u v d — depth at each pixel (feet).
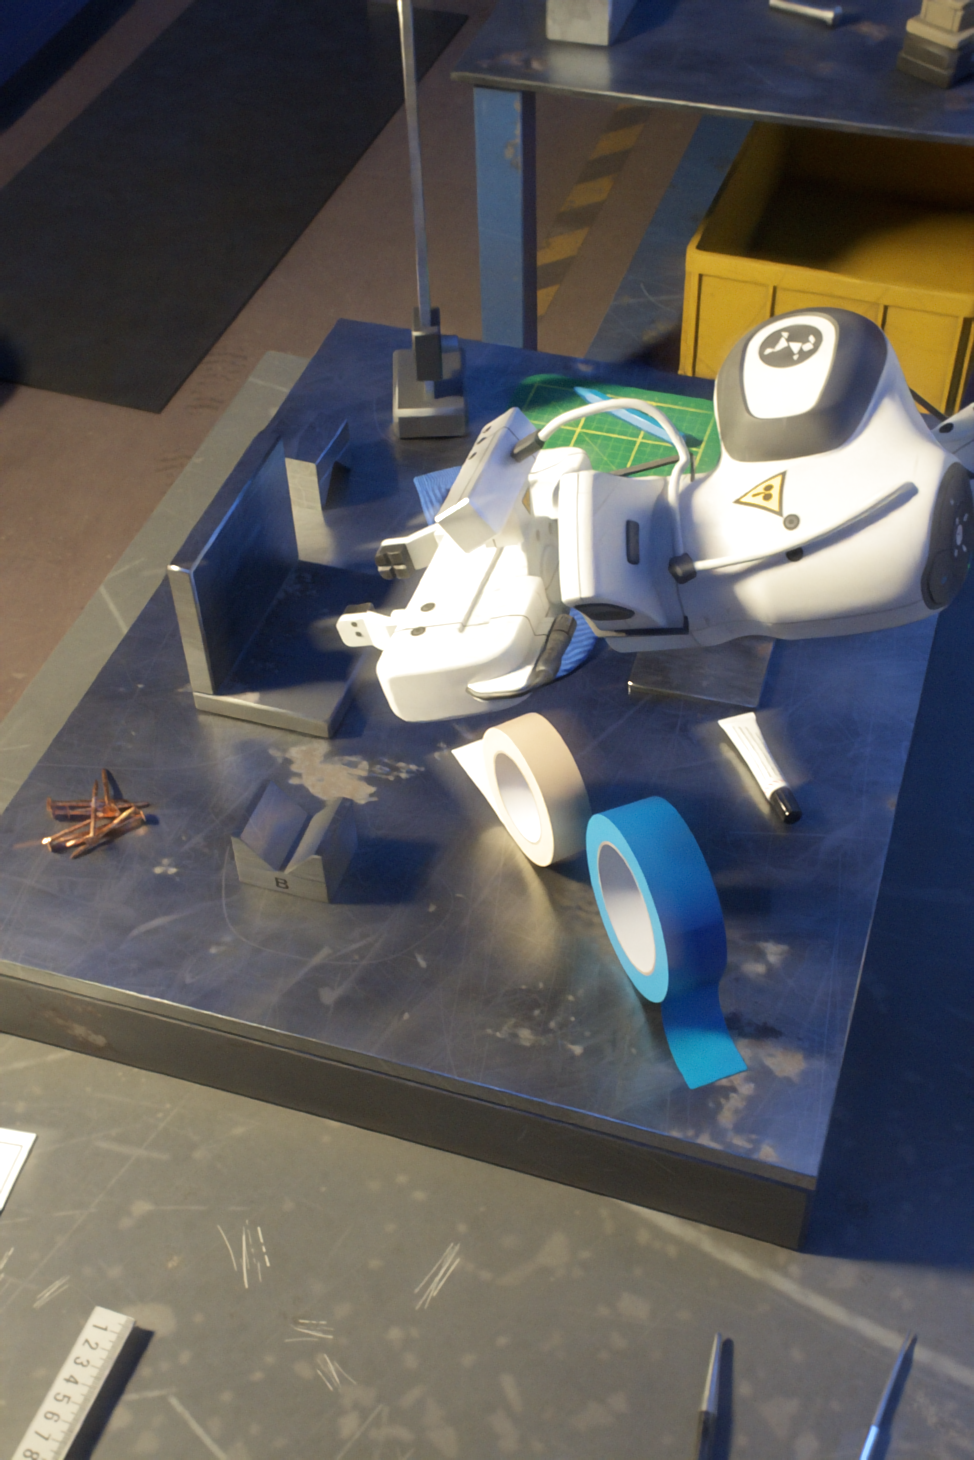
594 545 2.728
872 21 6.964
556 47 6.894
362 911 3.561
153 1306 3.297
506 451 2.948
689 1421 3.128
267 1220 3.407
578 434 4.626
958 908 3.885
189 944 3.515
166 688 4.017
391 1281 3.315
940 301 7.711
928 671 4.396
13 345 10.051
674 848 3.183
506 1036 3.348
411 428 4.610
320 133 11.668
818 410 2.797
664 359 8.655
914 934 3.838
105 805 3.702
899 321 7.874
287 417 4.472
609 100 6.660
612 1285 3.300
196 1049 3.513
